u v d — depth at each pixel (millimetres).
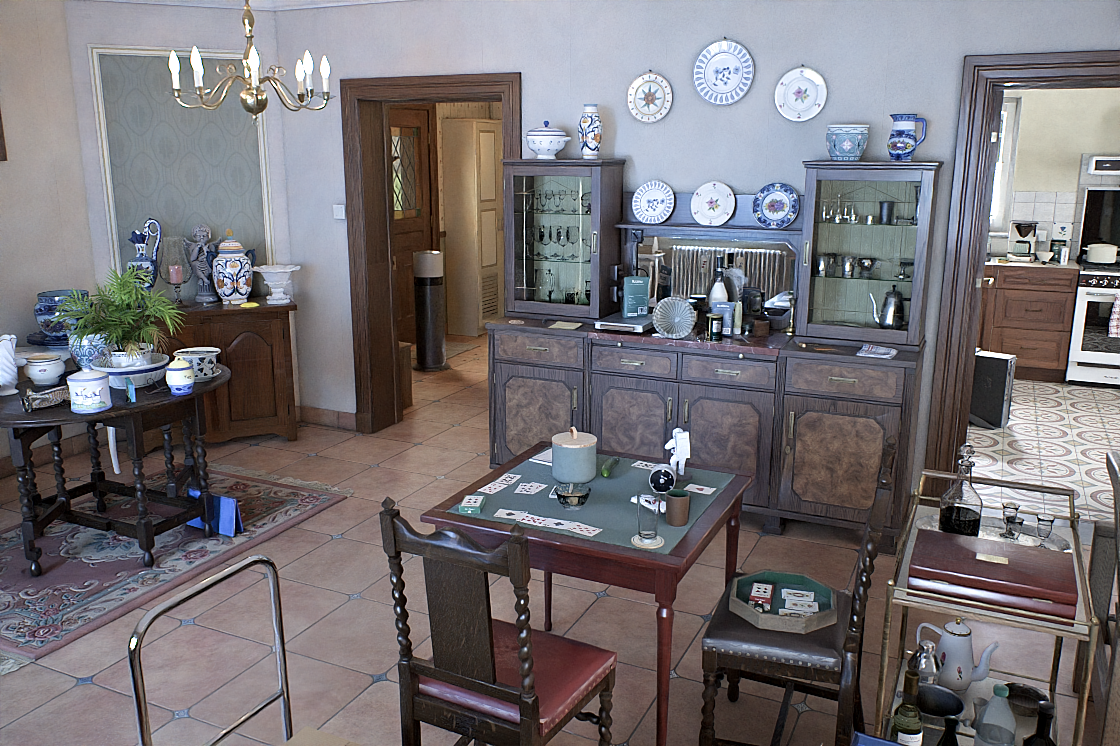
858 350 4158
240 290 5561
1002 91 4326
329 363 5996
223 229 5756
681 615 3632
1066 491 2720
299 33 5563
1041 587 2121
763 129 4521
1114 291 6911
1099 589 3015
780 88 4428
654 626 3548
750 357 4261
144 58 5388
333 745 2175
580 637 3467
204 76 5532
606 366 4581
